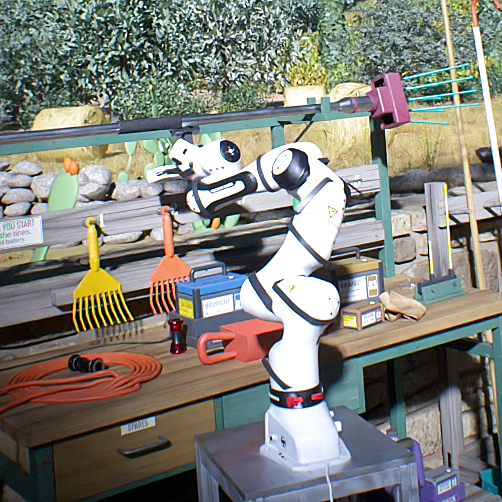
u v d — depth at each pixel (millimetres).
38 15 34104
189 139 2885
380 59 35316
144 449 2358
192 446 2478
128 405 2350
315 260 2301
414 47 35616
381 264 3177
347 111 3174
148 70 36144
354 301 3129
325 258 2311
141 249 3389
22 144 2788
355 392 2782
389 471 2150
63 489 2281
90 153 21578
